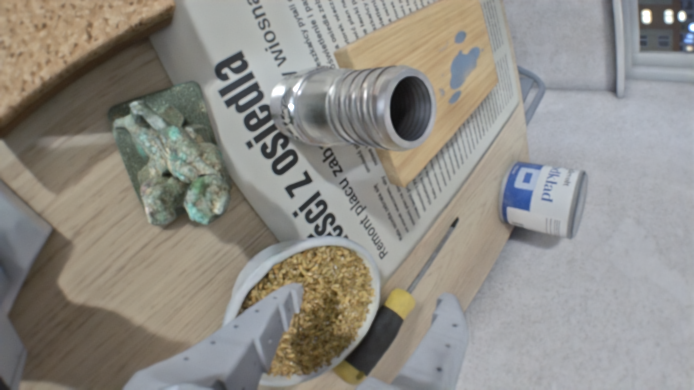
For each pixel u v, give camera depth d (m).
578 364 0.281
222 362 0.057
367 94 0.109
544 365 0.302
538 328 0.352
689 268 0.294
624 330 0.285
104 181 0.106
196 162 0.095
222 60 0.146
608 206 0.471
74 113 0.093
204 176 0.081
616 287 0.343
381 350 0.225
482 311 0.413
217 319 0.152
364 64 0.195
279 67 0.171
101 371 0.092
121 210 0.113
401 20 0.218
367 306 0.195
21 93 0.059
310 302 0.159
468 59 0.289
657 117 0.594
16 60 0.055
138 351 0.112
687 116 0.542
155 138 0.098
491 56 0.327
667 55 0.687
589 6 0.685
